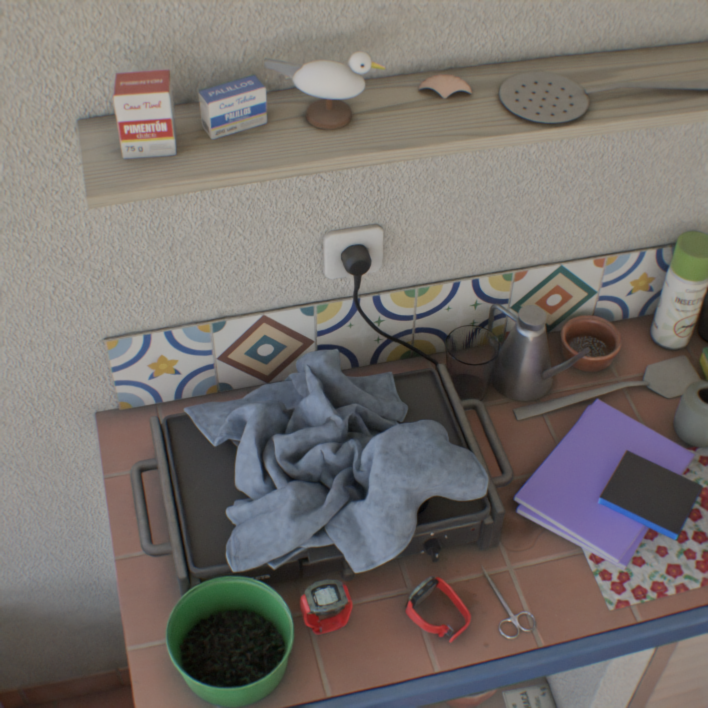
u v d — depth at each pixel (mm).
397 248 1561
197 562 1387
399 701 1356
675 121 1311
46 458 1695
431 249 1579
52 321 1494
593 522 1504
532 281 1671
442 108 1295
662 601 1443
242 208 1437
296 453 1455
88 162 1216
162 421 1636
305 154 1230
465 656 1387
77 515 1819
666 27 1390
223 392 1676
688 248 1621
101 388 1614
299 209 1463
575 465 1570
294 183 1429
